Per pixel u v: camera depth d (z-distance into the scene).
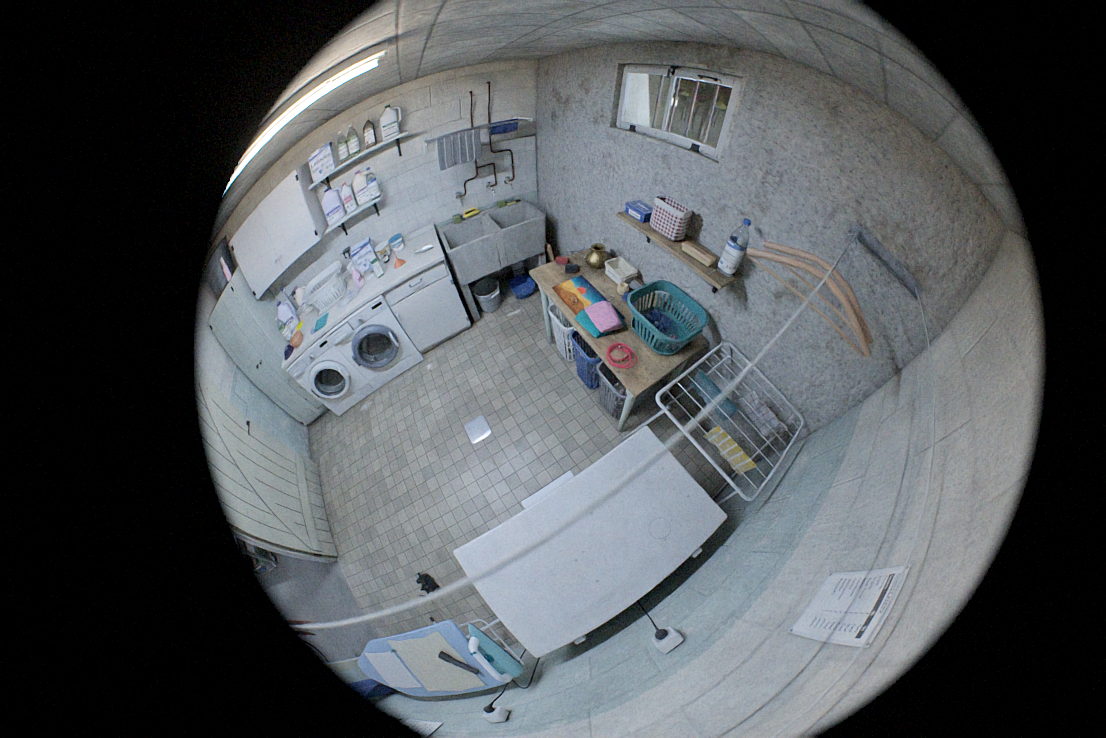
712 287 1.341
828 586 0.281
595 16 0.381
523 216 2.324
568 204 2.023
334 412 1.552
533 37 0.585
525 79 1.302
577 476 0.972
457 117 1.250
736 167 0.876
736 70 0.560
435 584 1.061
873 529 0.306
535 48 0.818
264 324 0.629
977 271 0.213
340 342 1.267
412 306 1.679
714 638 0.381
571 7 0.291
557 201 2.136
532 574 0.720
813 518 0.573
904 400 0.517
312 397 1.284
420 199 1.565
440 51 0.414
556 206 2.193
